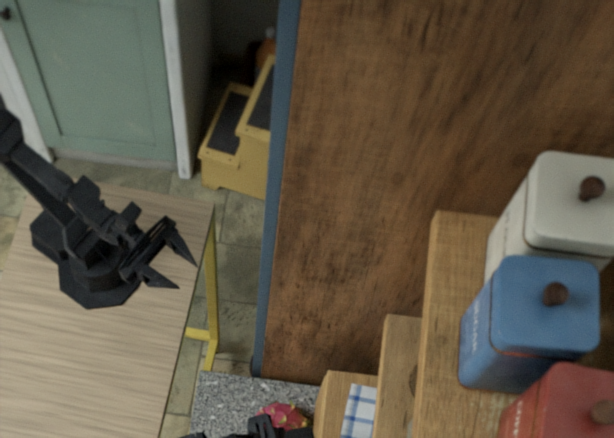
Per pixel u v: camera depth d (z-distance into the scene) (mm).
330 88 854
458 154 925
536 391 807
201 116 2961
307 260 1234
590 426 760
